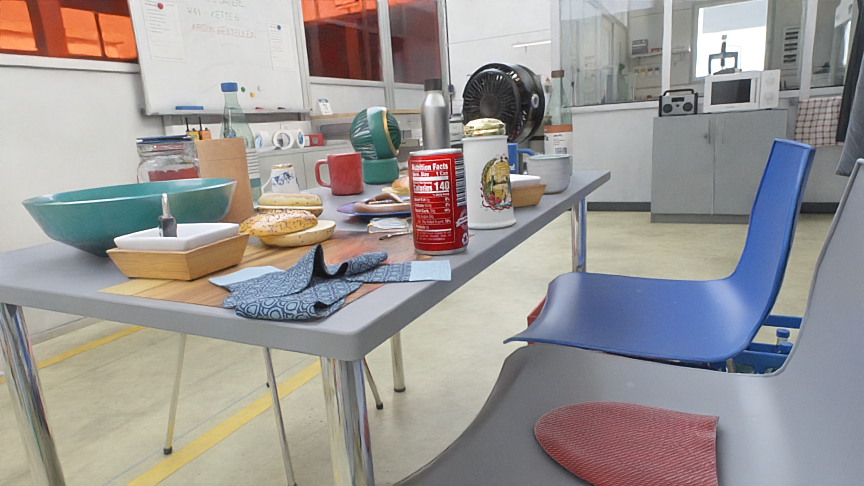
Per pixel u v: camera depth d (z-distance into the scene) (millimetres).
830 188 4131
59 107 2417
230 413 1771
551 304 1264
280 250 710
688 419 725
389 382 1909
